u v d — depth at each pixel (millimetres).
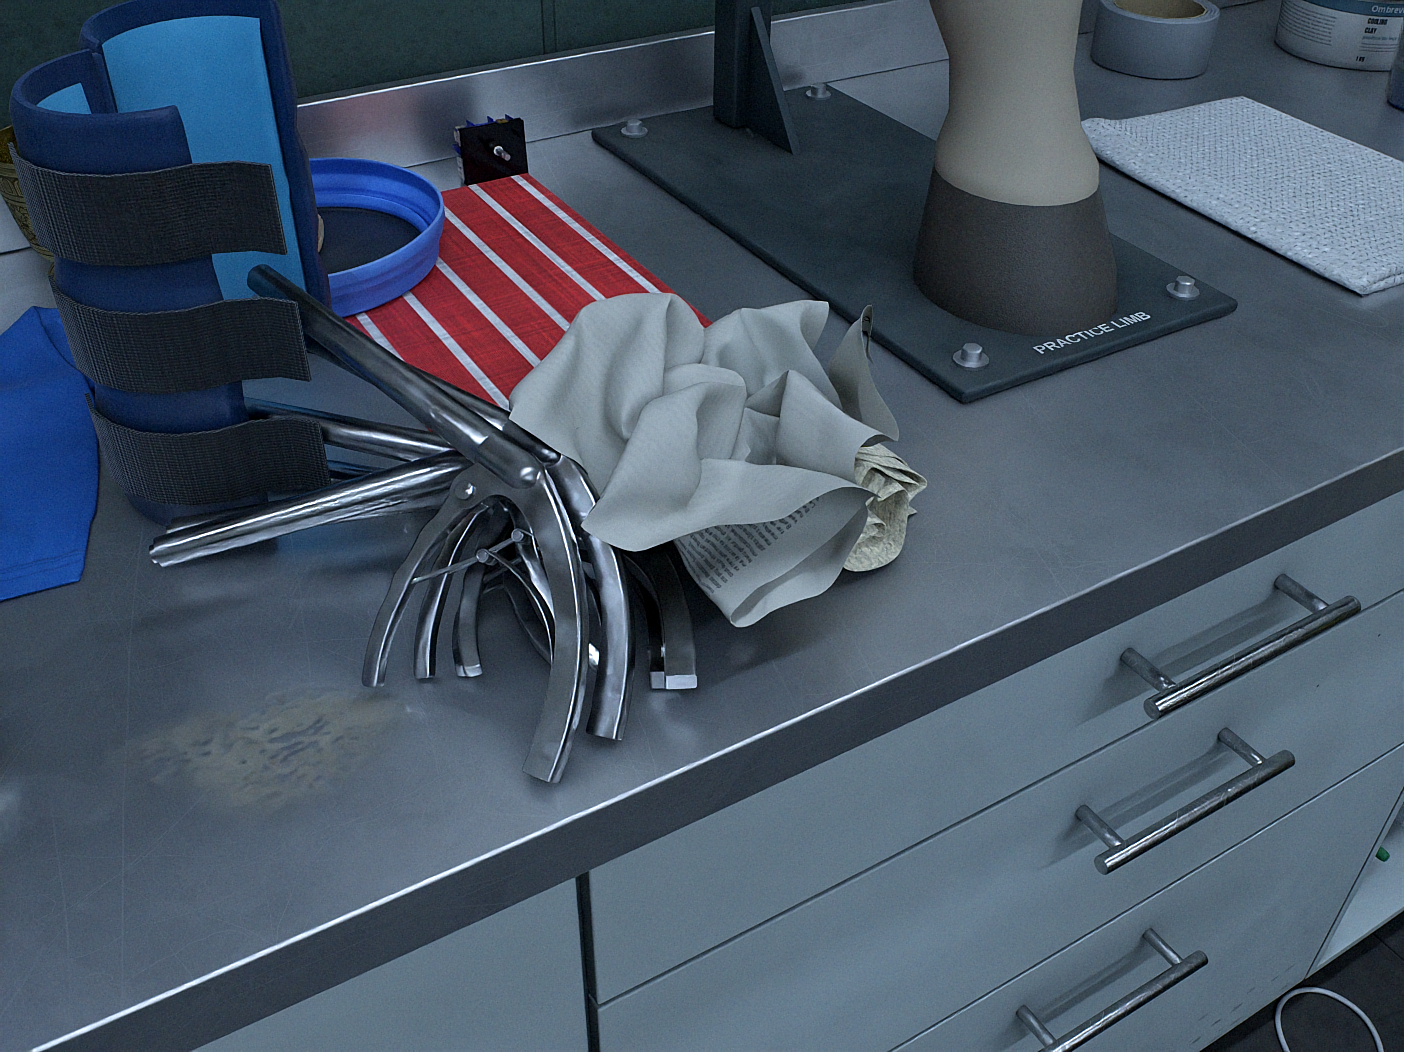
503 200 911
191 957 435
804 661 553
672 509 524
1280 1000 1426
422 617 538
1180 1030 1195
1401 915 1521
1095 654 709
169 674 540
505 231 872
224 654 550
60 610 570
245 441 586
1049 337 757
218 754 505
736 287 817
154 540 535
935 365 730
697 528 527
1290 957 1260
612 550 518
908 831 706
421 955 544
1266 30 1263
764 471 532
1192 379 739
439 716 524
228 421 581
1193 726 832
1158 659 753
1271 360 757
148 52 624
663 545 613
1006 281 751
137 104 626
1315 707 929
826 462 522
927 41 1146
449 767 503
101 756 504
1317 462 675
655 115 1044
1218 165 962
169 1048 437
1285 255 859
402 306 788
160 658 548
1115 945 976
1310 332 785
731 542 542
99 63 563
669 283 819
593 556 520
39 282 812
